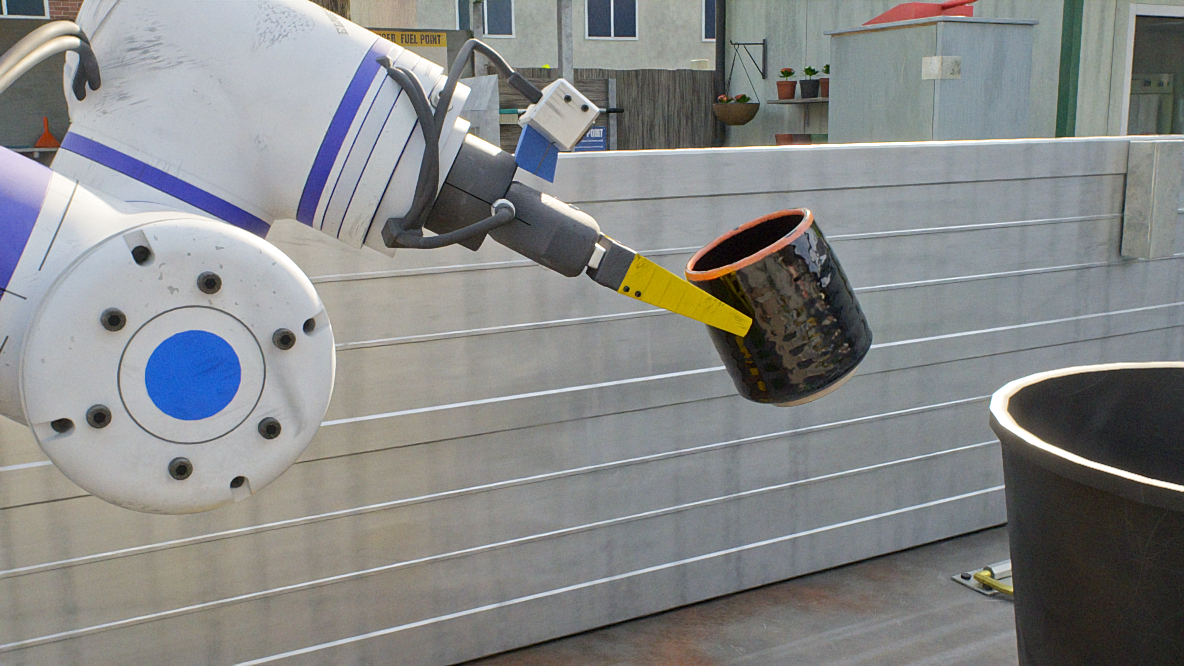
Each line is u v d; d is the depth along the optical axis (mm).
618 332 885
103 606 730
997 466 1125
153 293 341
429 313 806
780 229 599
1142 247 1137
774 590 999
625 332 888
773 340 550
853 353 559
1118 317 1175
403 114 498
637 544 928
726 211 916
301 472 780
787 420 983
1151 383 729
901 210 1007
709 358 932
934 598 977
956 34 2936
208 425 356
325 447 783
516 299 837
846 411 1015
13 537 698
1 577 697
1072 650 566
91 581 724
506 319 836
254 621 781
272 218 529
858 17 6145
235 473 363
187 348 349
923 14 3075
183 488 355
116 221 368
